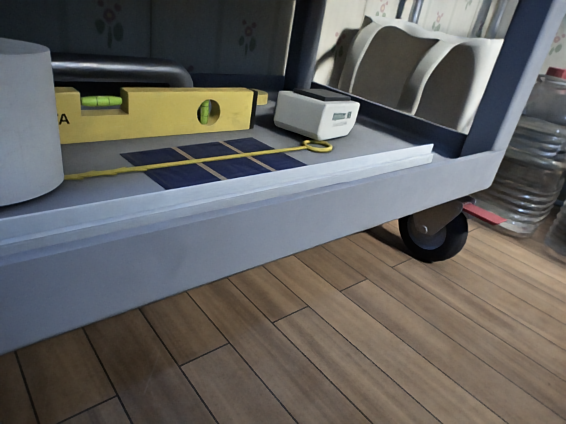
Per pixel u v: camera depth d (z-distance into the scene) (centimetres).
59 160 32.6
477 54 72.8
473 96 75.9
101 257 23.1
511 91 51.9
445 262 64.2
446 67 79.2
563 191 100.2
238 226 29.1
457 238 58.2
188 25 71.0
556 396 43.3
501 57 52.0
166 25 68.6
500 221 54.2
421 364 44.1
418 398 40.0
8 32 55.8
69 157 38.9
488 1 128.6
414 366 43.7
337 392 39.1
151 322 43.2
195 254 27.6
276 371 40.1
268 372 39.9
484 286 59.9
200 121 52.0
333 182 43.1
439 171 46.1
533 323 53.9
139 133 46.2
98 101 42.4
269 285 52.0
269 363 40.9
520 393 42.8
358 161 45.4
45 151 30.3
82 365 37.4
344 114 57.2
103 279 23.8
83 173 35.7
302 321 47.0
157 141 46.5
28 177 29.4
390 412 38.1
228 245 29.3
